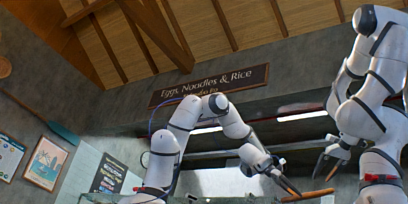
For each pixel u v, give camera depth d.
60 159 4.188
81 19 4.561
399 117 0.849
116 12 4.213
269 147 4.712
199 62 3.980
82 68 4.766
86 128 4.651
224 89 3.365
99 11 4.333
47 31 4.342
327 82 2.694
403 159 4.321
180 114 1.429
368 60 1.028
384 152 0.785
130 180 5.167
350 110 0.869
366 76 0.929
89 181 4.520
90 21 4.502
